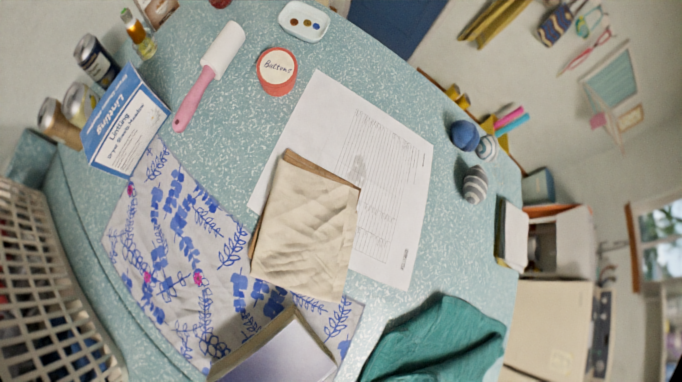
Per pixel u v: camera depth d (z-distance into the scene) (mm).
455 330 232
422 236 303
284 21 416
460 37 1238
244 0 422
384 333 223
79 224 125
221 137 286
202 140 274
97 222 148
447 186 357
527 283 861
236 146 288
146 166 224
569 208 841
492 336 227
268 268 222
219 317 180
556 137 1137
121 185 194
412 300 252
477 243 319
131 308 127
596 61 543
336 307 229
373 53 450
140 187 208
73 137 140
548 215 1124
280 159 283
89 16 173
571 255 625
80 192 145
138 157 216
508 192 400
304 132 328
